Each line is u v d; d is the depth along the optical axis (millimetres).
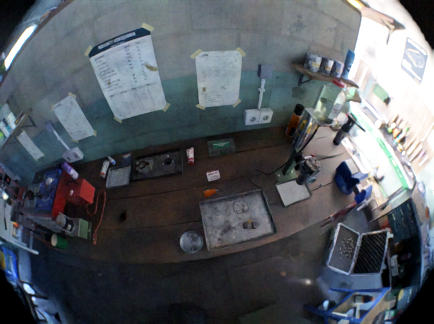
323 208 611
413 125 601
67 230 458
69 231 458
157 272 1123
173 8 339
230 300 963
